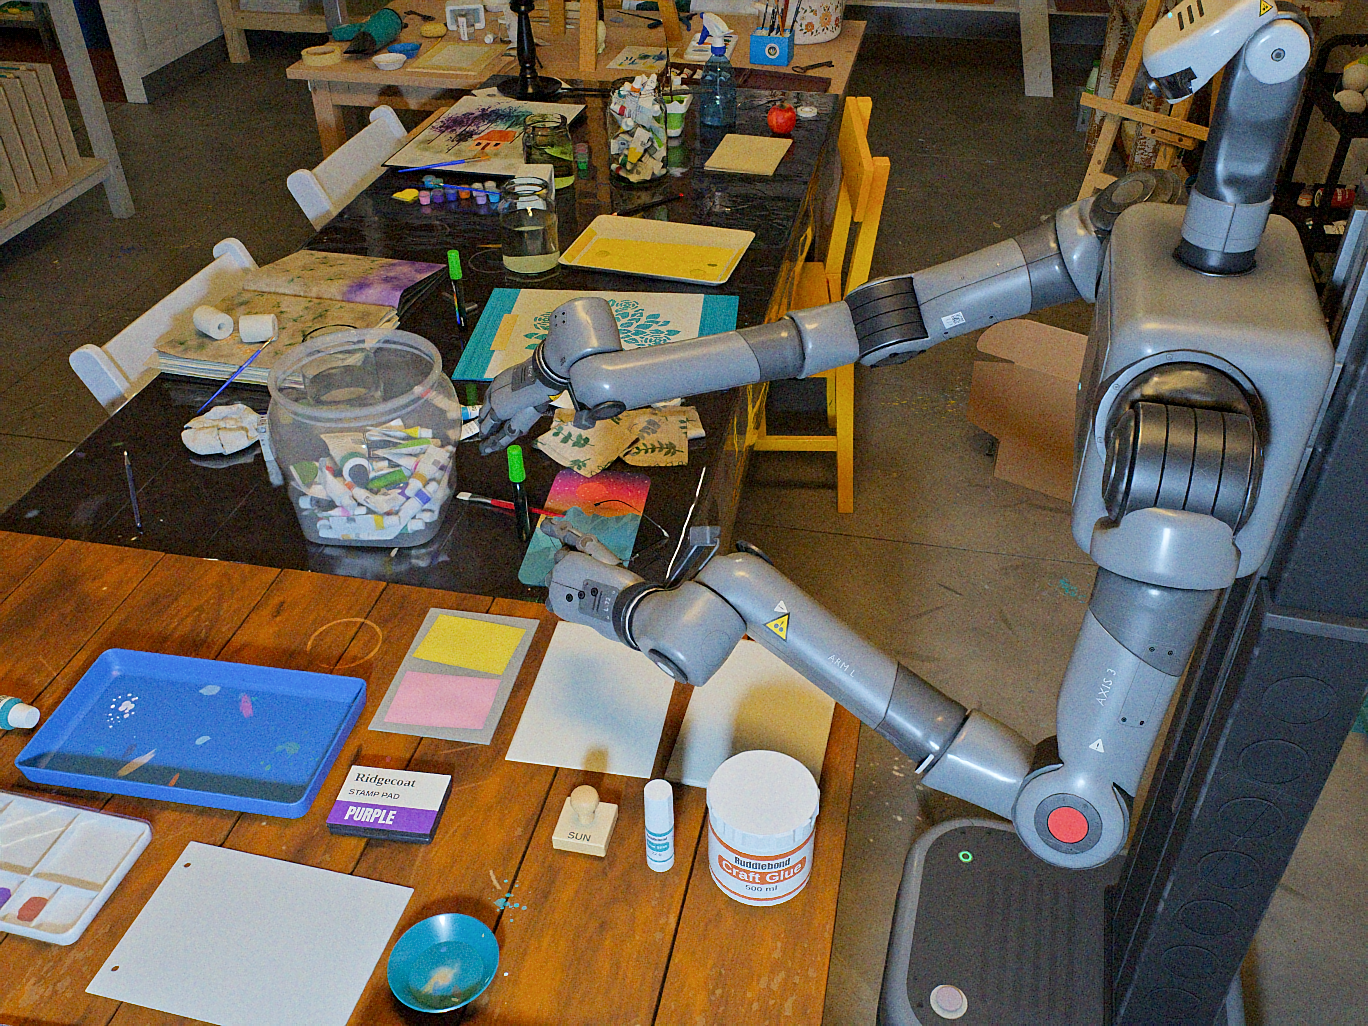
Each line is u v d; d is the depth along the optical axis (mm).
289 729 1232
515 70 3225
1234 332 944
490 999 994
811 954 1025
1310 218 3092
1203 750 1280
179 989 1001
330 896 1073
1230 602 1264
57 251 4068
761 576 1058
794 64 3250
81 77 3992
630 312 2027
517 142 2657
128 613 1385
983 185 4479
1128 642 922
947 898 1696
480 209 2402
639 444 1692
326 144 3402
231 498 1616
